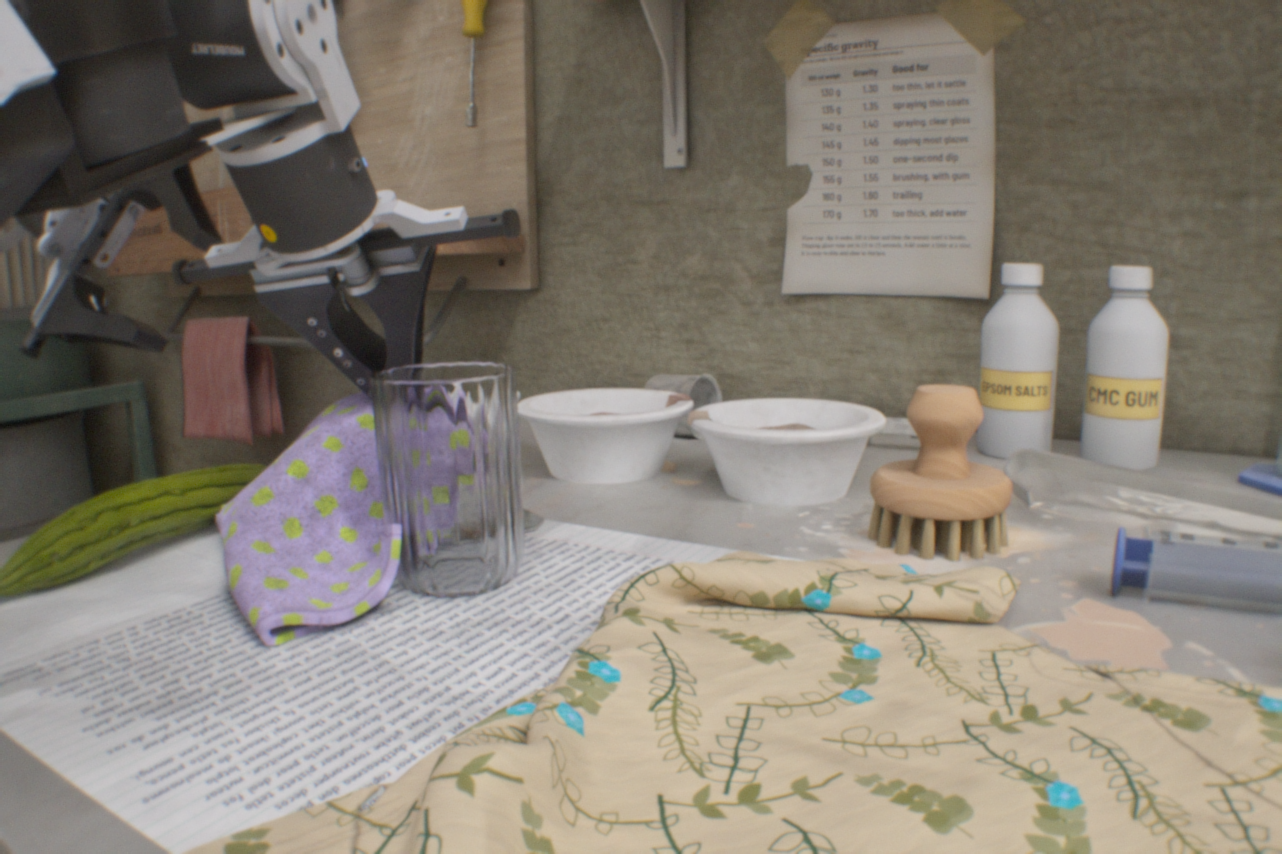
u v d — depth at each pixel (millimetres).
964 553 426
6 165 189
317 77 313
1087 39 626
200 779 234
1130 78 615
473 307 1008
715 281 839
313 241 352
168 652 318
